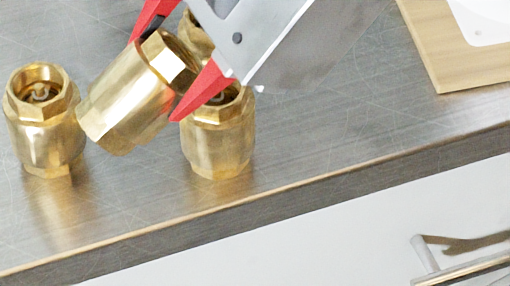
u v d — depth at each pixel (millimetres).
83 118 743
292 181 839
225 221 837
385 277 973
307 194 848
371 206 898
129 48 737
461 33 911
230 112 795
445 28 915
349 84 893
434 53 899
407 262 968
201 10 688
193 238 838
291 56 671
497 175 926
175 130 869
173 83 731
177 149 858
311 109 879
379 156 852
